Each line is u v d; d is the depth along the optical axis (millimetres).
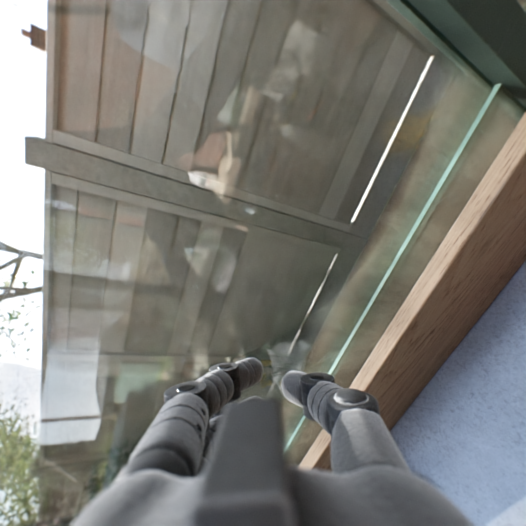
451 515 55
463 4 147
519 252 241
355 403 129
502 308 263
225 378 161
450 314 254
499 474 244
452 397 290
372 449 92
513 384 246
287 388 186
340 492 55
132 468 76
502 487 241
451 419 287
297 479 56
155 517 53
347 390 139
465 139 212
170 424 98
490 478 249
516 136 189
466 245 210
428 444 304
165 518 51
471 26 155
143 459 79
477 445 263
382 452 91
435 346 275
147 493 60
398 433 338
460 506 267
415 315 235
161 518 52
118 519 54
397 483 61
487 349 268
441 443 292
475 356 277
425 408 313
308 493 52
